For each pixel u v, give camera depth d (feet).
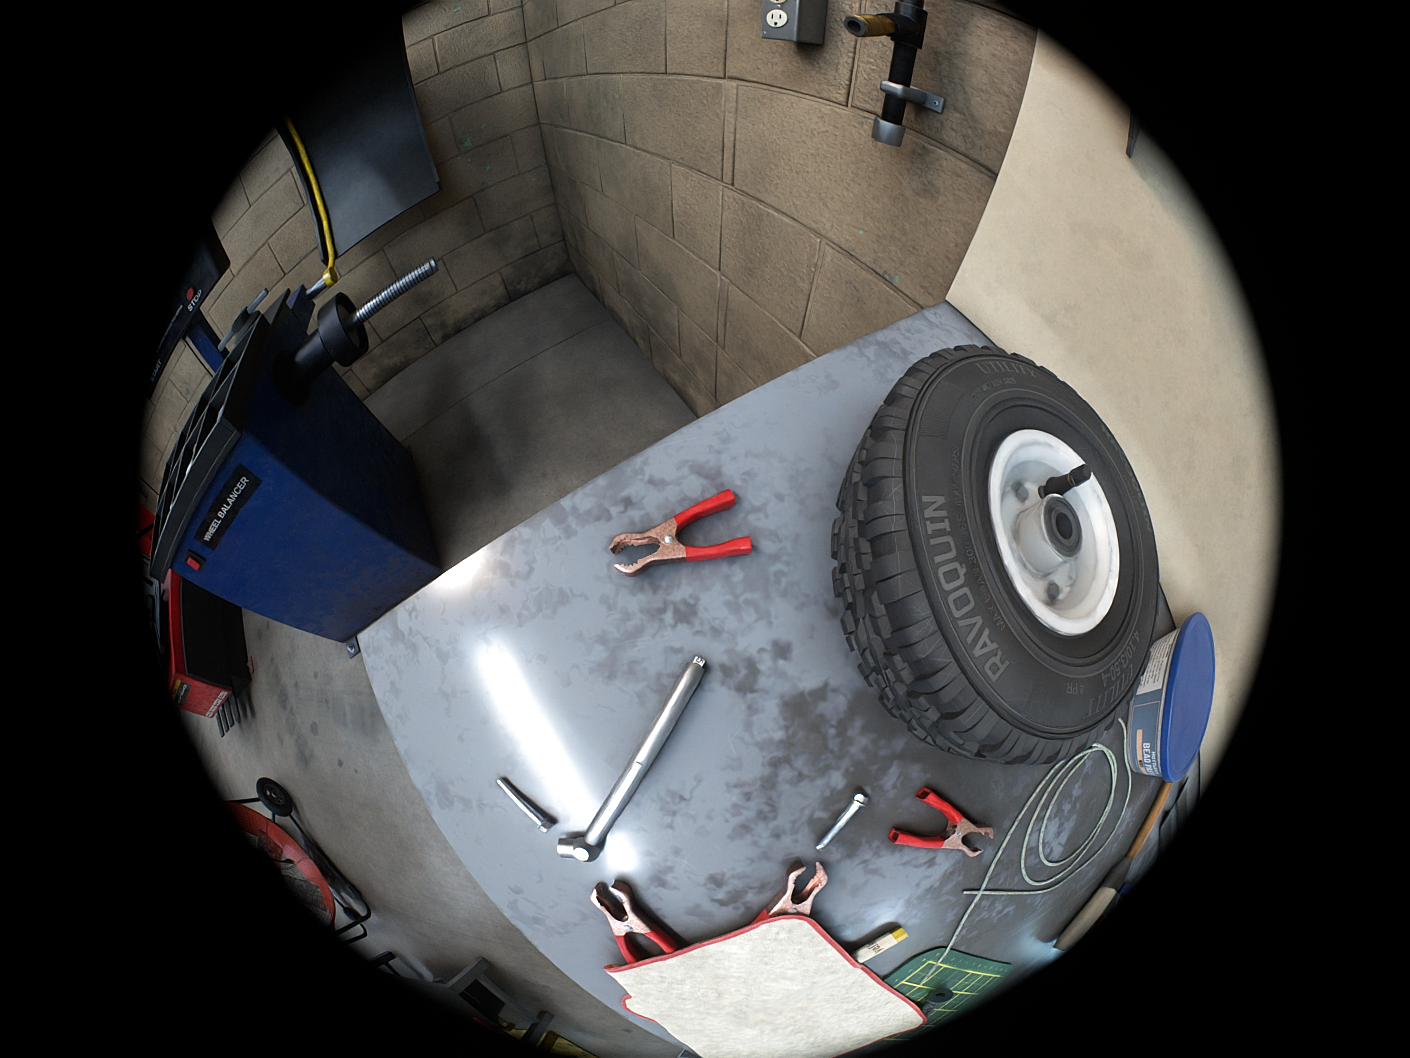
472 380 4.591
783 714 0.641
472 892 2.064
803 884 0.488
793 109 1.079
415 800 2.476
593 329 4.903
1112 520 0.527
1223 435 0.333
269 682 2.632
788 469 0.839
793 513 0.799
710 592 0.734
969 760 0.576
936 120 0.694
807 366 0.960
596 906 0.456
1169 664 0.444
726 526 0.787
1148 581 0.437
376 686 0.612
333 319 1.609
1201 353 0.335
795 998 0.308
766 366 2.565
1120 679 0.369
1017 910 0.342
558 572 0.743
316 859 1.440
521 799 0.539
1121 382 0.658
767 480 0.828
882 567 0.501
